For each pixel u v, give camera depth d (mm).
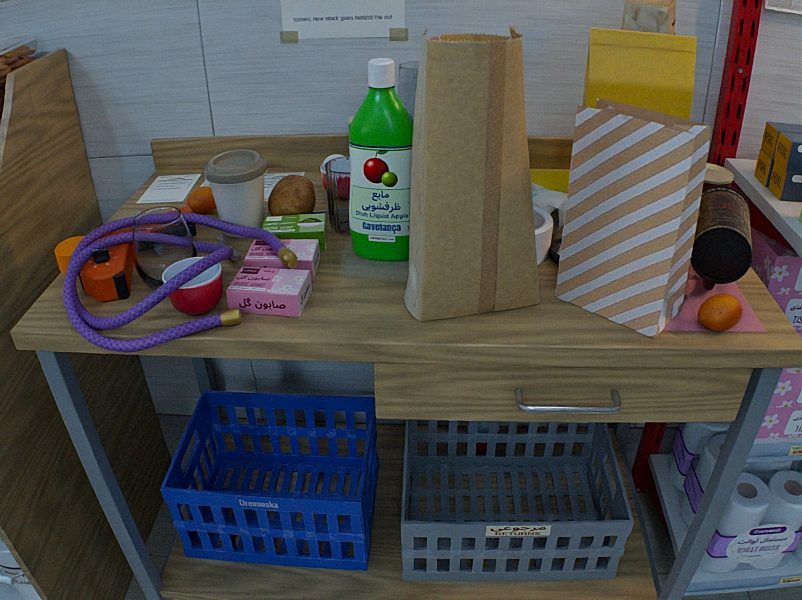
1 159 939
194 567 1195
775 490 1156
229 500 1106
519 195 704
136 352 773
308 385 1507
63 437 1147
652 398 792
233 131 1181
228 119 1169
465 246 723
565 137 1146
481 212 700
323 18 1061
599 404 801
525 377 783
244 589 1158
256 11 1059
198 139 1176
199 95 1146
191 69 1120
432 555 1130
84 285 828
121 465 1386
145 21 1072
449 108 629
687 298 811
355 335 756
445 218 700
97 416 1282
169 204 1076
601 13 1030
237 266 894
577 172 732
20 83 966
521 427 1515
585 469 1392
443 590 1158
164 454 1628
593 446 1354
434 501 1337
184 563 1202
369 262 897
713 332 749
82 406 899
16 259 996
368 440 1209
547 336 749
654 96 797
